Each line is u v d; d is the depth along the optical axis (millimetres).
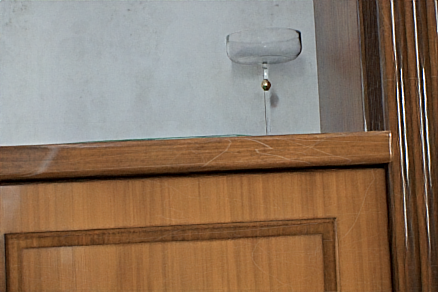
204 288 1097
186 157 1083
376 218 1120
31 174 1067
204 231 1096
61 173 1070
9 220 1084
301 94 1491
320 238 1113
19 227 1085
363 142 1101
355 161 1100
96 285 1087
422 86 1134
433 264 1119
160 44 1478
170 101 1473
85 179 1117
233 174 1112
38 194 1089
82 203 1093
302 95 1491
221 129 1476
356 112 1258
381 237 1119
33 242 1080
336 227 1114
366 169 1124
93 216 1093
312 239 1112
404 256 1114
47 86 1458
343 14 1307
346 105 1311
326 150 1097
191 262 1098
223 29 1488
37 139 1451
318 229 1110
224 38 1487
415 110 1124
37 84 1457
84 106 1461
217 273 1100
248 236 1104
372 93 1183
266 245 1107
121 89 1468
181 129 1471
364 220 1119
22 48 1460
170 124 1470
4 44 1458
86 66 1466
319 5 1457
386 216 1122
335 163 1099
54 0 1469
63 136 1455
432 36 1132
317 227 1108
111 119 1463
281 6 1499
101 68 1468
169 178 1104
